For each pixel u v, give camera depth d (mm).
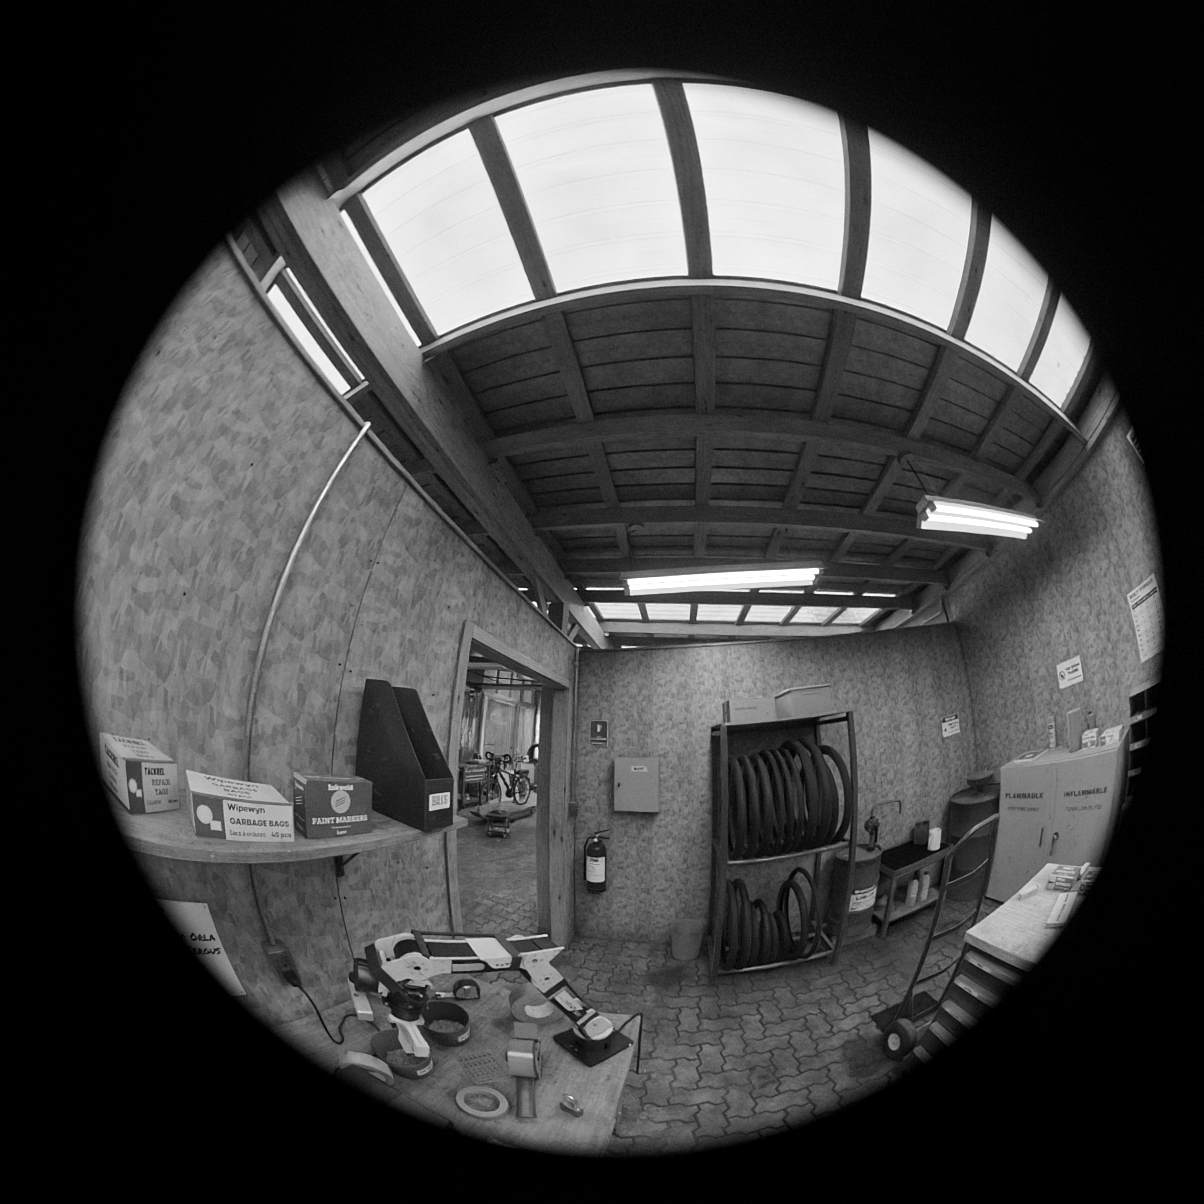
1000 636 1368
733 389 1198
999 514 808
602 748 2266
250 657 338
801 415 1237
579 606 3154
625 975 1172
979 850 827
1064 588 653
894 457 1239
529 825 4781
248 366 203
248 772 265
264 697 359
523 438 1489
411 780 501
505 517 1740
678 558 2577
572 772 2110
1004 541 1212
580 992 979
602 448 1604
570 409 1409
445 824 518
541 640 1847
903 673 1980
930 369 716
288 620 440
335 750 517
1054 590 757
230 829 121
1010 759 1041
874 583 2495
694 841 1875
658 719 2280
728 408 1304
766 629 3767
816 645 2248
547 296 820
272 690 381
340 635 586
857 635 2197
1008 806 747
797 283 646
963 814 1111
